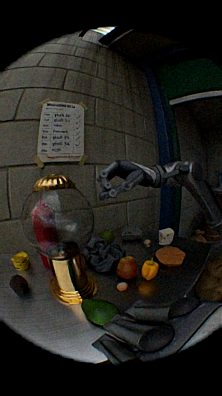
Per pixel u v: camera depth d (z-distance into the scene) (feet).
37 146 1.319
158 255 1.186
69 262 0.684
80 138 1.666
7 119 0.937
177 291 0.692
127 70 2.107
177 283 0.787
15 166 1.175
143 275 0.891
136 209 2.558
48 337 0.251
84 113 1.665
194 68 1.295
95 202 1.954
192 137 5.038
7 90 0.739
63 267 0.664
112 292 0.793
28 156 1.262
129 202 2.416
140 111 2.464
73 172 1.690
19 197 1.239
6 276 0.682
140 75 2.438
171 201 2.590
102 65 1.652
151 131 2.734
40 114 1.243
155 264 0.893
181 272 0.918
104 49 1.529
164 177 1.014
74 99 1.508
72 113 1.519
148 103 2.687
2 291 0.466
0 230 1.053
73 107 1.507
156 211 3.042
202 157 6.469
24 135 1.170
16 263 0.855
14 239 1.187
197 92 1.648
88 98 1.653
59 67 1.136
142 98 2.517
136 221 2.590
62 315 0.494
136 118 2.391
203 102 3.898
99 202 1.998
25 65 0.680
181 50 0.976
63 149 1.533
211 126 6.342
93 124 1.794
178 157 2.494
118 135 2.127
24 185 1.273
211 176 7.579
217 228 1.070
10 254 1.086
